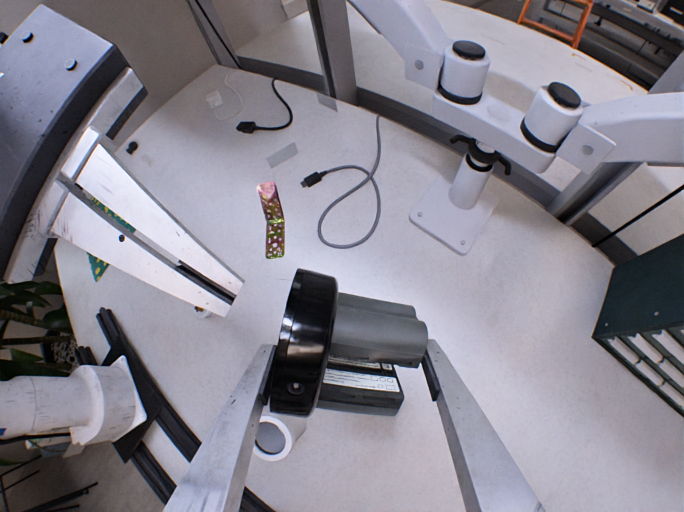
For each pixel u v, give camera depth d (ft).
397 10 0.661
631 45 5.115
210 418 1.131
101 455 3.266
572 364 0.994
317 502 0.924
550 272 1.191
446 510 0.835
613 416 0.831
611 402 0.863
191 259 0.345
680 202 1.170
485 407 1.009
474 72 0.697
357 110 1.793
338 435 1.053
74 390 0.769
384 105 1.948
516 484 0.172
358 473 0.969
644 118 0.392
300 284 0.361
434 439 0.990
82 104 0.245
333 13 1.249
